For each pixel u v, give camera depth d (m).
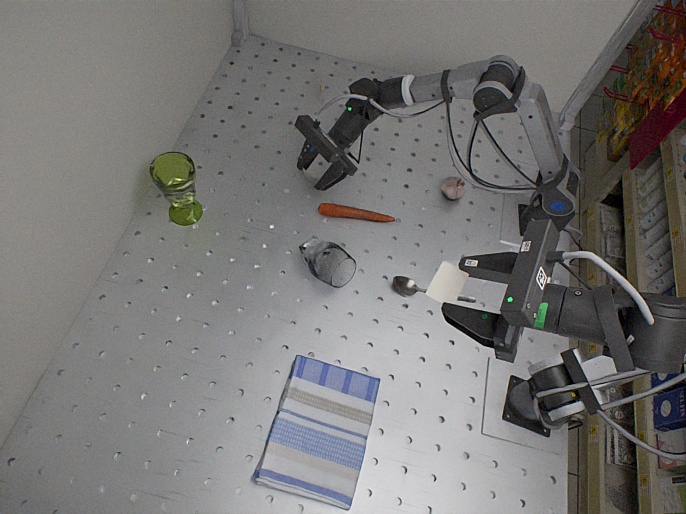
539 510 0.818
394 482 0.817
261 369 0.887
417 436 0.857
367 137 1.191
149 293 0.938
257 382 0.875
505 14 1.112
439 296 0.605
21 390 0.795
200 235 1.011
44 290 0.784
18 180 0.662
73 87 0.723
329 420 0.845
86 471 0.780
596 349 1.822
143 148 0.982
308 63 1.300
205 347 0.897
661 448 1.390
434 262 1.036
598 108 2.676
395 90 0.925
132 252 0.977
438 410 0.883
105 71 0.789
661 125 1.713
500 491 0.826
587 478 1.670
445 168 1.167
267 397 0.869
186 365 0.878
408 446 0.847
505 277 0.595
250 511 0.775
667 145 1.728
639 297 0.469
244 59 1.283
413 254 1.040
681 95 1.641
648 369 0.487
